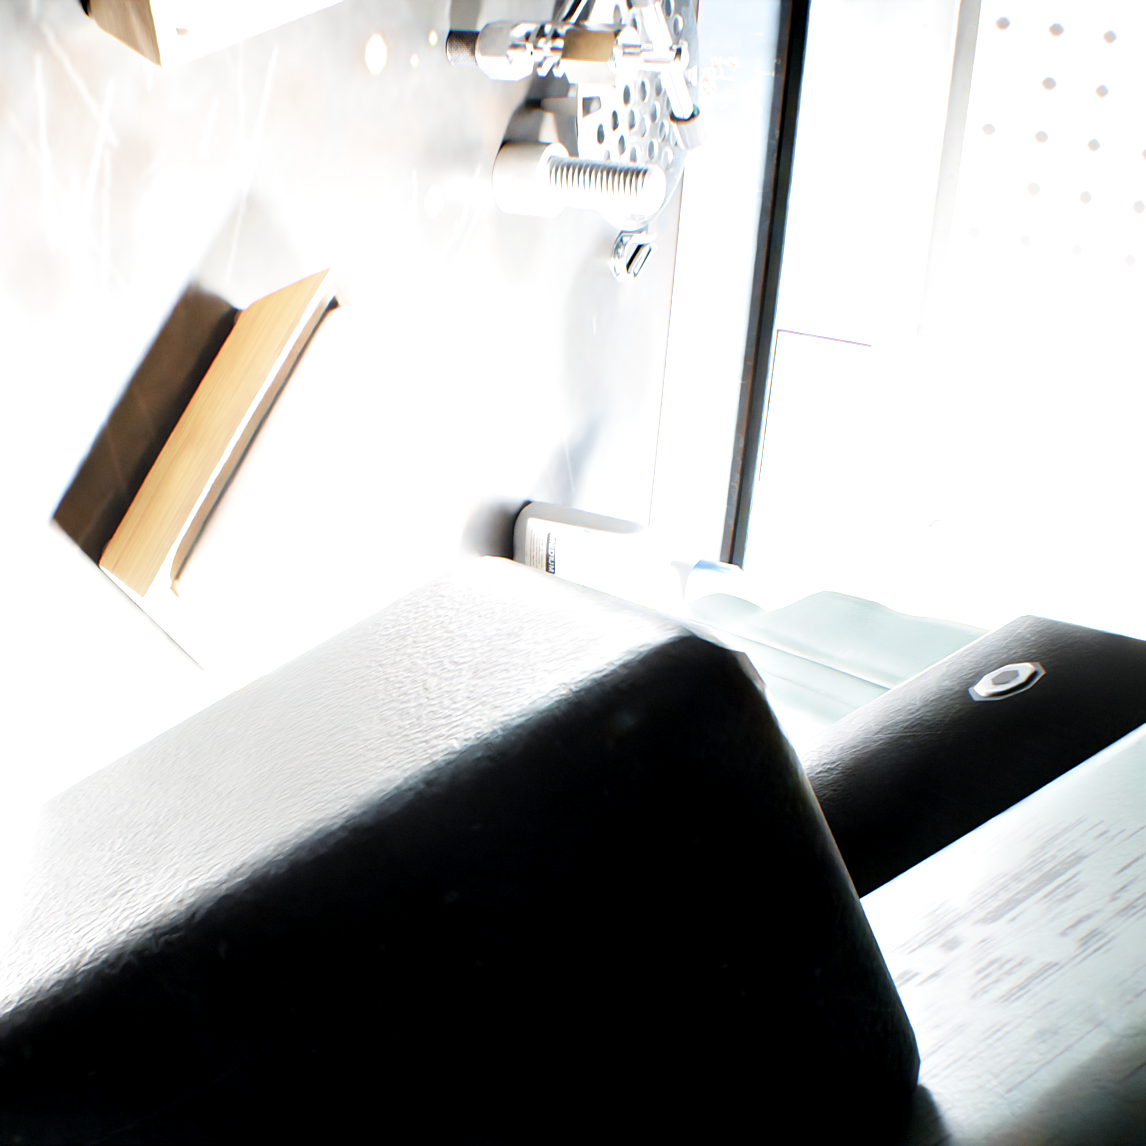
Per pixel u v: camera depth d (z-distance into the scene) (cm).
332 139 44.4
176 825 5.6
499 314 57.2
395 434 47.0
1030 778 7.3
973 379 65.5
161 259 39.8
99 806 6.6
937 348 65.7
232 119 40.2
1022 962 5.7
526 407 61.7
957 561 69.9
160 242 39.5
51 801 7.3
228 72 39.3
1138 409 61.8
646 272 67.7
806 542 70.7
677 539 77.1
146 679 45.6
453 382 55.9
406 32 45.6
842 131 60.7
